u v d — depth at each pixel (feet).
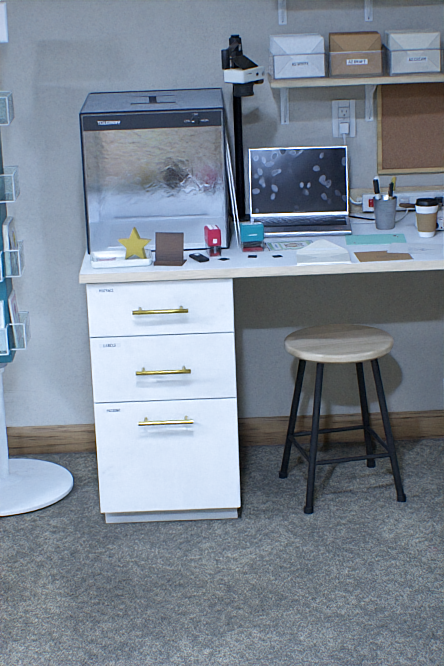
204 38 15.151
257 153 15.258
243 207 15.443
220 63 15.222
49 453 16.335
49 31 15.112
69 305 15.913
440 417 16.278
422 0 15.073
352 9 15.089
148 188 15.424
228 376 13.955
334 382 16.191
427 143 15.445
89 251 14.283
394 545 13.813
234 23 15.113
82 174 15.523
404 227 14.873
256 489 15.177
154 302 13.747
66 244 15.728
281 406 16.260
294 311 15.963
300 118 15.389
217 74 15.253
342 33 14.946
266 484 15.291
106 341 13.845
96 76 15.243
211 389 13.989
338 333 14.847
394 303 15.952
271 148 15.250
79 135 15.409
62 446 16.315
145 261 13.755
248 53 15.198
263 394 16.219
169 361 13.907
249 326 16.003
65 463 16.040
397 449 16.071
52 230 15.684
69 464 16.008
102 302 13.741
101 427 14.080
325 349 14.372
